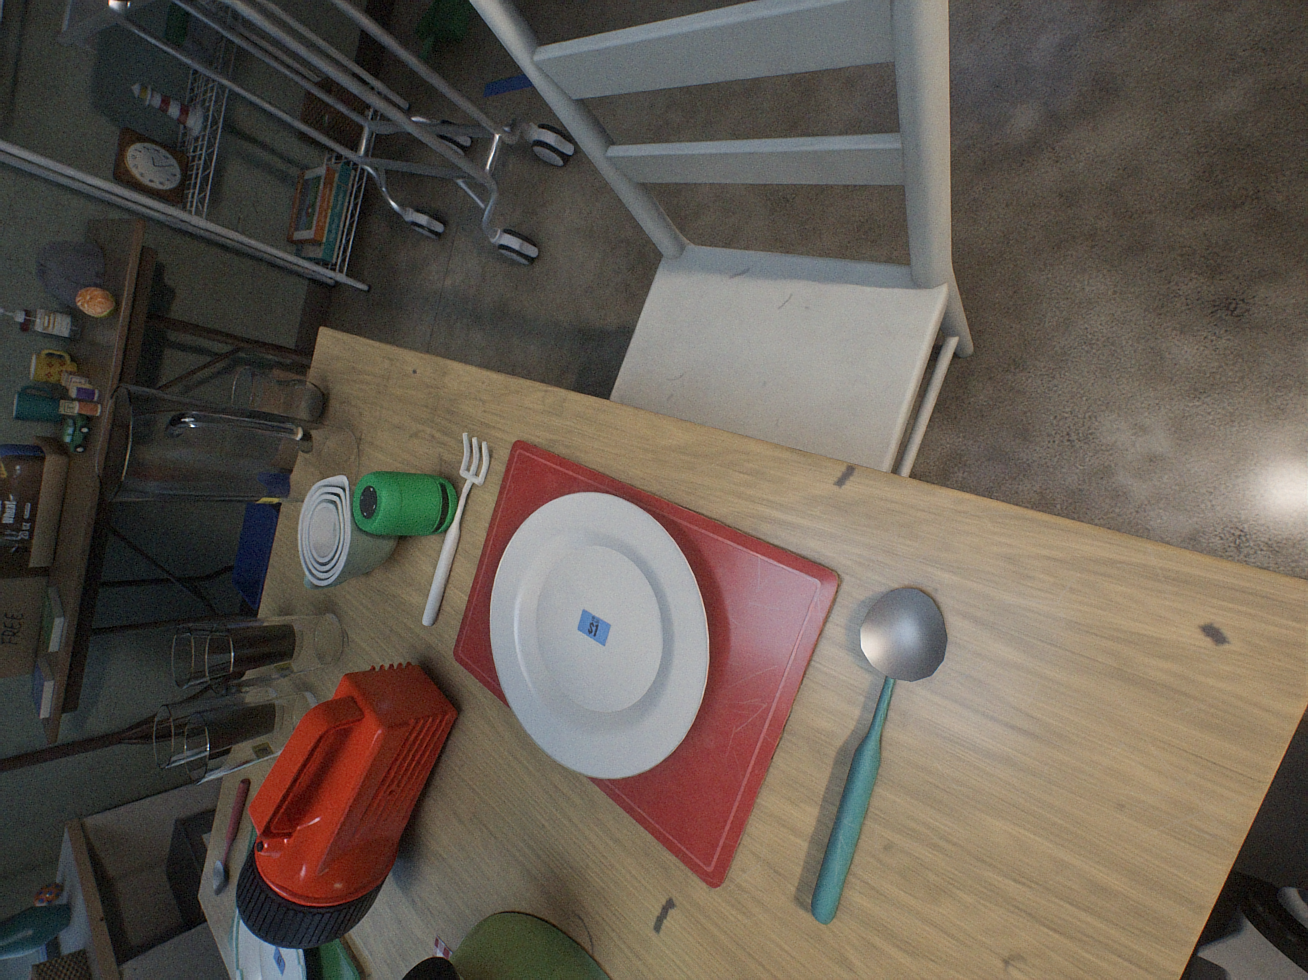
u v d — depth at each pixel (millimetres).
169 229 1849
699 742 329
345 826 419
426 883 483
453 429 510
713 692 326
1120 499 779
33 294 1650
